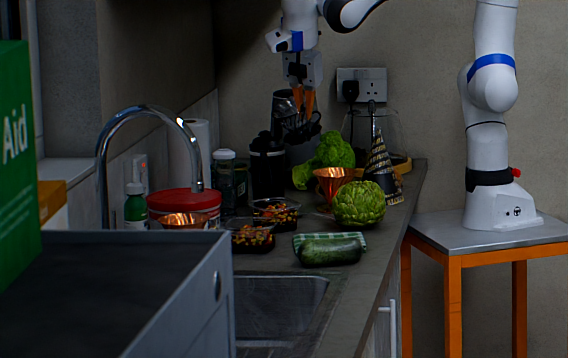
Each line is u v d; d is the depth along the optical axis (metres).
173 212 3.171
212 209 3.218
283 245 3.245
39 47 3.061
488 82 3.603
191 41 3.888
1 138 1.347
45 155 3.104
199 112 3.960
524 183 4.224
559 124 4.191
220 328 1.483
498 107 3.617
